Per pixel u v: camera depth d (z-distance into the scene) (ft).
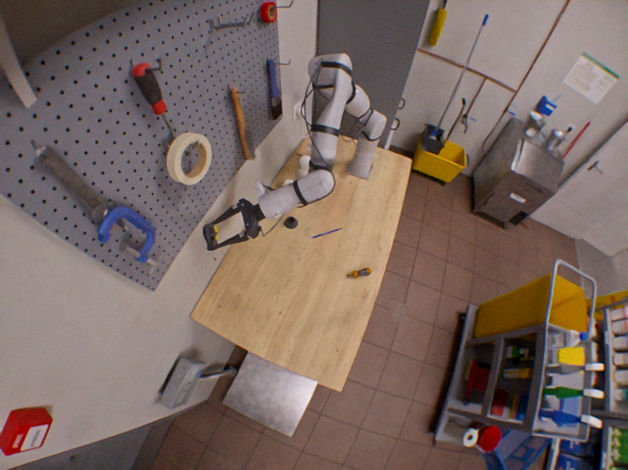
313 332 2.641
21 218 0.713
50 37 0.520
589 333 2.278
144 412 2.200
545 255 6.187
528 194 5.130
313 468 3.760
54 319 0.995
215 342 3.877
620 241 5.216
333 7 2.481
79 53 0.649
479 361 4.336
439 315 5.447
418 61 5.522
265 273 2.994
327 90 2.055
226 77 1.699
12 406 0.660
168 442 3.870
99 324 1.388
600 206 4.768
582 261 5.987
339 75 1.700
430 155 6.685
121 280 1.533
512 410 2.781
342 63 1.668
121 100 0.992
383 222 3.368
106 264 1.288
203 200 2.135
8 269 0.679
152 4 0.823
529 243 6.435
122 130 1.086
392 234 3.272
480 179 6.703
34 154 0.659
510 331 3.435
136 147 1.231
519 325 3.220
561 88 3.693
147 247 1.472
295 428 4.056
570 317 2.813
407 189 7.431
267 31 1.847
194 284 2.624
